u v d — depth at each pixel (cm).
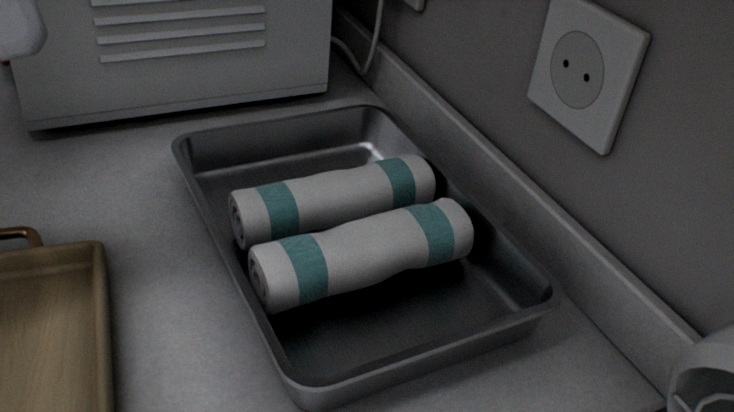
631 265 44.6
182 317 43.9
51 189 53.2
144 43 57.0
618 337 45.0
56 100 56.5
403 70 64.9
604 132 43.2
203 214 46.3
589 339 45.9
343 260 43.8
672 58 38.6
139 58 57.3
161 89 60.0
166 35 57.3
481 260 50.2
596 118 43.6
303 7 61.4
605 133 43.2
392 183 51.1
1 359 39.2
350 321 44.9
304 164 59.1
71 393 37.8
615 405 41.6
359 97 70.2
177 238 50.0
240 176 56.7
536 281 45.2
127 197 53.3
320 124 59.0
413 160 53.2
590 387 42.6
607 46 41.6
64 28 53.5
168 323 43.4
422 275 49.1
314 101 68.6
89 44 55.1
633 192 43.2
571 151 47.7
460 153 58.3
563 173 48.9
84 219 50.7
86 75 56.4
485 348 42.8
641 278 44.0
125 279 46.2
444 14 58.9
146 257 48.1
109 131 60.5
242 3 58.7
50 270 45.1
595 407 41.4
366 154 61.3
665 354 41.5
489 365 43.2
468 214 50.8
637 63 40.2
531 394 41.7
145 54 57.5
